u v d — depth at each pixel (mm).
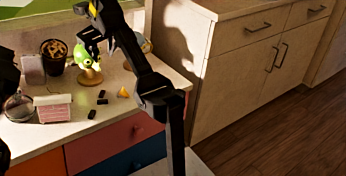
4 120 894
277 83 1811
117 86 1103
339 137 1820
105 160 1075
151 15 1246
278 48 1489
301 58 1860
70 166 968
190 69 1273
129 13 1265
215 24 1090
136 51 727
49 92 1027
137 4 1208
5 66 642
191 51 1231
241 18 1184
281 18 1408
